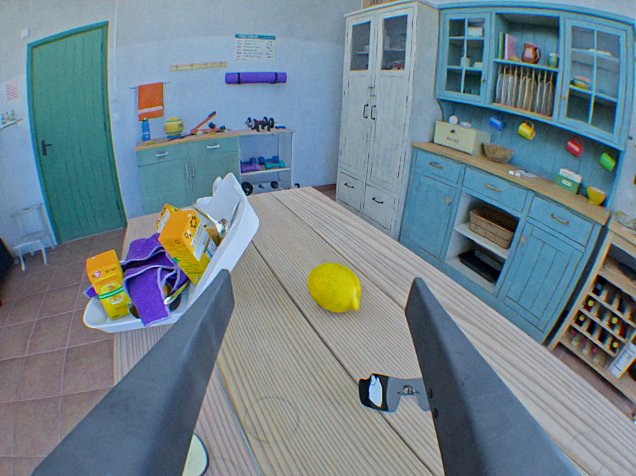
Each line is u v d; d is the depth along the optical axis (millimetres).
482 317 450
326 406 312
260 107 2724
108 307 375
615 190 1091
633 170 954
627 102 739
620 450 163
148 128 2151
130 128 2166
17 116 1421
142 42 1832
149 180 2139
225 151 2370
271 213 794
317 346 397
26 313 1313
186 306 398
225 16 2080
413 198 2205
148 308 356
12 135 1460
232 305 117
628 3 486
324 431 282
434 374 82
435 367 82
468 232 1869
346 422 293
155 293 365
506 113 1681
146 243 451
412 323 109
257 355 376
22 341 1103
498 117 1751
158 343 73
